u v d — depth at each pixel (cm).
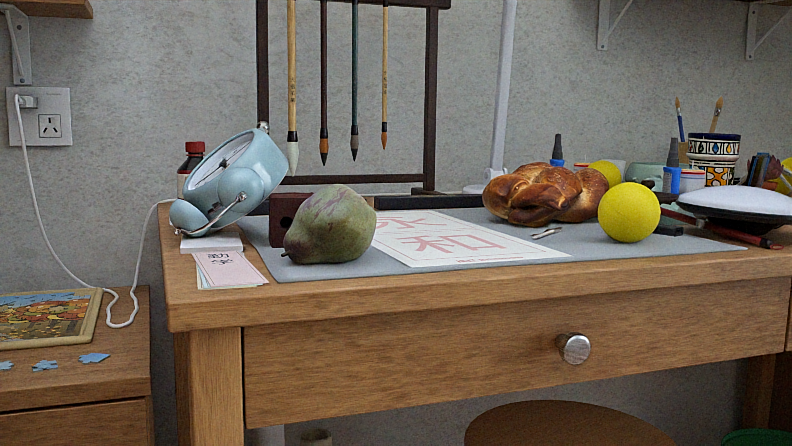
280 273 57.0
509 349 61.9
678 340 68.8
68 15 95.4
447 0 106.7
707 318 69.7
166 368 110.7
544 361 63.4
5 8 86.6
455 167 123.0
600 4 127.7
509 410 104.0
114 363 71.8
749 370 151.0
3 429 64.7
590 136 131.9
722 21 138.8
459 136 122.4
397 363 58.2
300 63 110.7
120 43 101.0
